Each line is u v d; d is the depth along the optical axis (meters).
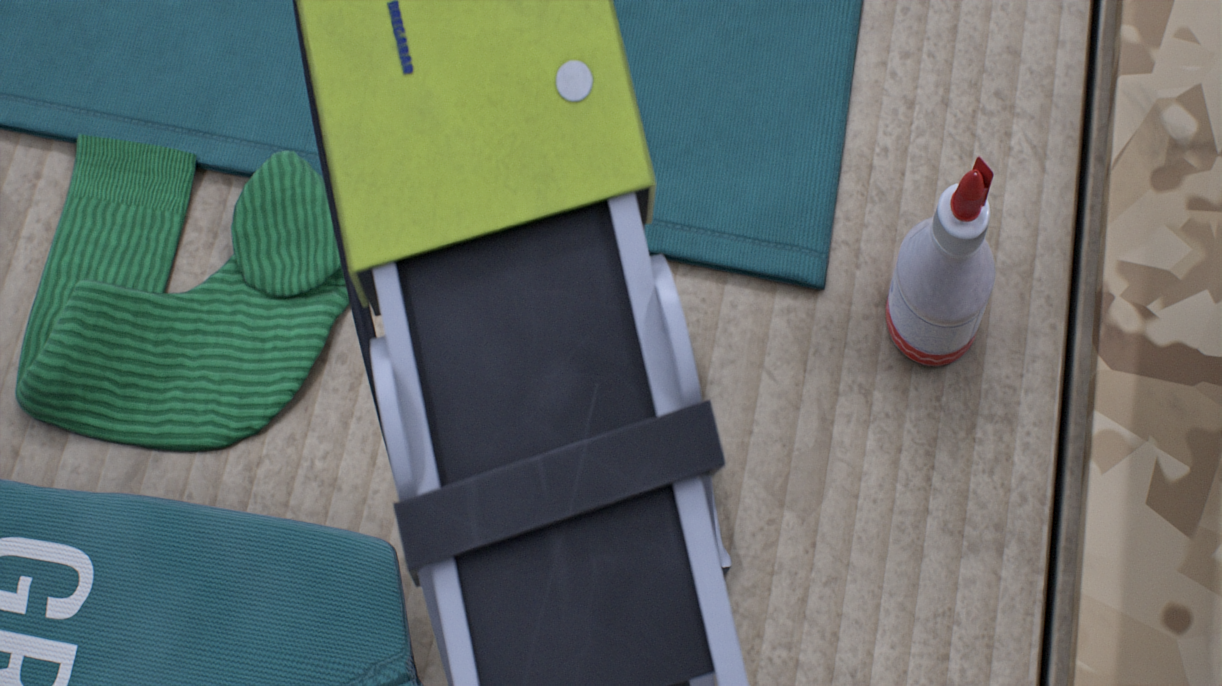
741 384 0.841
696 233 0.865
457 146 0.367
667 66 0.900
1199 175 0.853
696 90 0.894
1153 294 0.831
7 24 0.921
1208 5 0.887
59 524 0.785
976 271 0.782
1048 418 0.830
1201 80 0.872
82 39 0.917
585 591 0.351
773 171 0.876
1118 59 0.880
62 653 0.769
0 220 0.886
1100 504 0.795
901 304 0.811
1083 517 0.800
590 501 0.351
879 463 0.825
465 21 0.374
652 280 0.363
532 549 0.352
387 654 0.770
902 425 0.831
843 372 0.842
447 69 0.371
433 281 0.365
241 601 0.776
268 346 0.851
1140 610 0.778
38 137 0.902
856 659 0.792
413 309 0.363
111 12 0.922
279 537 0.781
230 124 0.895
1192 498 0.795
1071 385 0.838
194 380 0.846
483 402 0.359
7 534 0.785
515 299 0.364
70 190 0.886
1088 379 0.837
